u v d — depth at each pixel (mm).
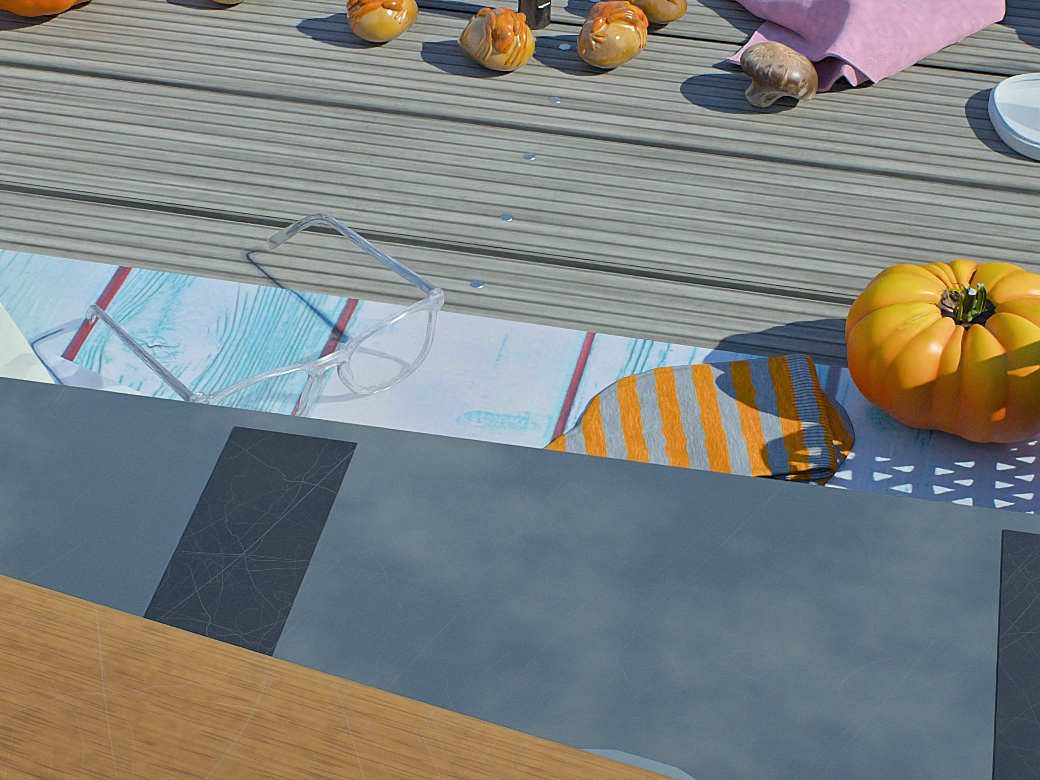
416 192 1186
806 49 1302
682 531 650
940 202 1182
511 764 554
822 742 585
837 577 635
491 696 597
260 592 628
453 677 603
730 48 1312
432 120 1244
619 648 612
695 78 1284
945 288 1011
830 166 1217
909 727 589
